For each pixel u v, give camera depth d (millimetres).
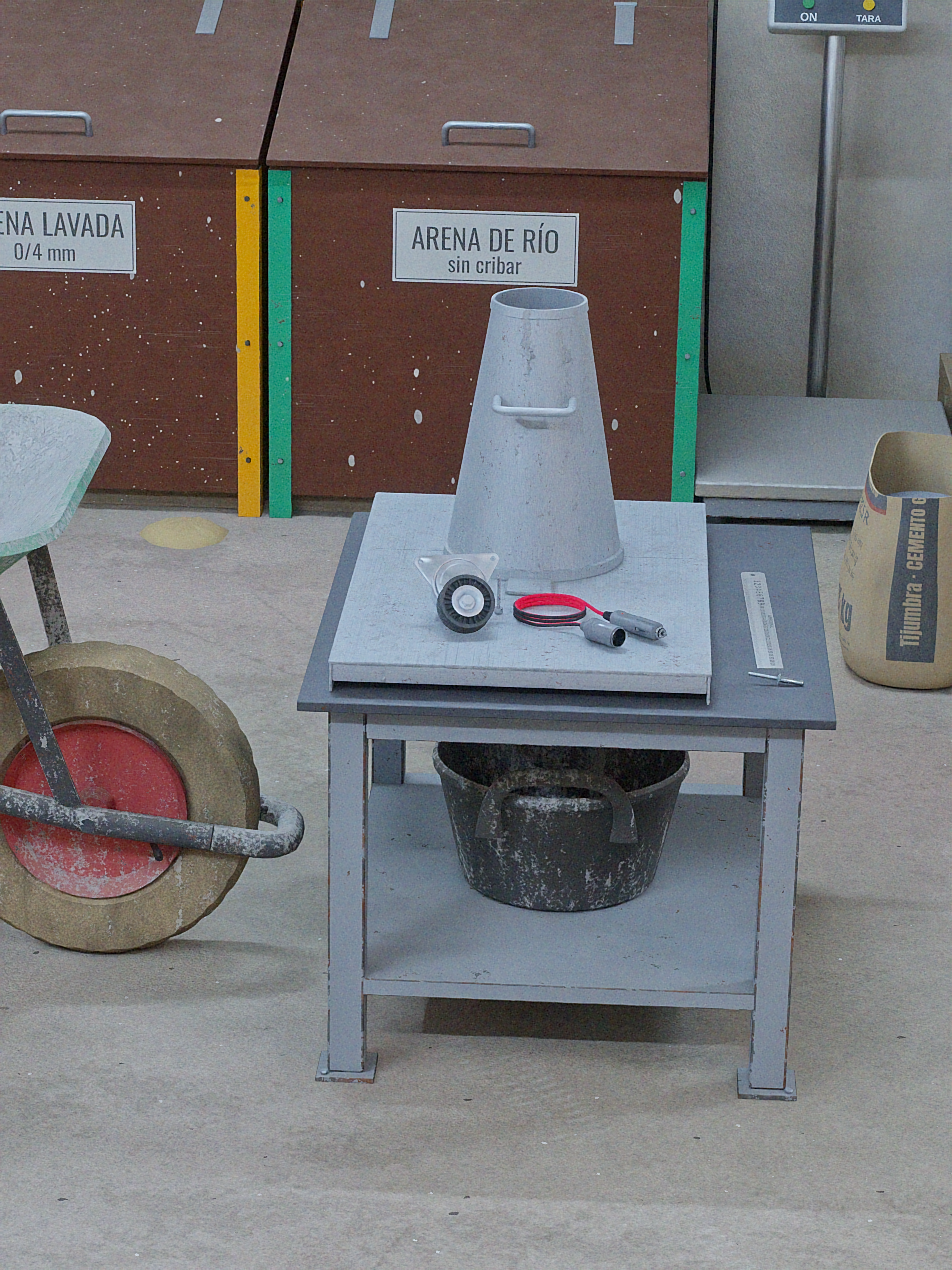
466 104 5444
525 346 3652
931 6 5874
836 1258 3257
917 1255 3265
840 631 4821
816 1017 3764
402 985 3565
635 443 5428
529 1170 3416
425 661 3447
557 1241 3280
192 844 3782
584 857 3690
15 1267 3216
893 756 4531
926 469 4983
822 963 3900
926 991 3833
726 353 6108
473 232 5326
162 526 5391
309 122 5391
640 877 3757
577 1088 3590
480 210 5314
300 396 5435
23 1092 3560
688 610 3613
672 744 3453
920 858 4200
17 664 3666
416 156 5293
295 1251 3254
